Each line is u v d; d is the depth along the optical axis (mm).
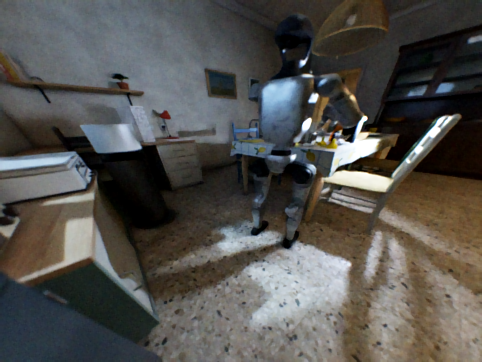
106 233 561
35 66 1289
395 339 564
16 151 1156
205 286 767
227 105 2469
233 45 2143
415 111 2381
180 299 712
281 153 696
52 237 389
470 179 2010
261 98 598
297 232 1102
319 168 898
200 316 647
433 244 986
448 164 2081
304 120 572
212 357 532
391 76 2202
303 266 859
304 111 551
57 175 597
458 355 522
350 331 588
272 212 1387
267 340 570
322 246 993
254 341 568
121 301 429
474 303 667
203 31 1873
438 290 721
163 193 1840
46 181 586
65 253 338
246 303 689
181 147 1729
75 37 1346
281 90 544
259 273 826
